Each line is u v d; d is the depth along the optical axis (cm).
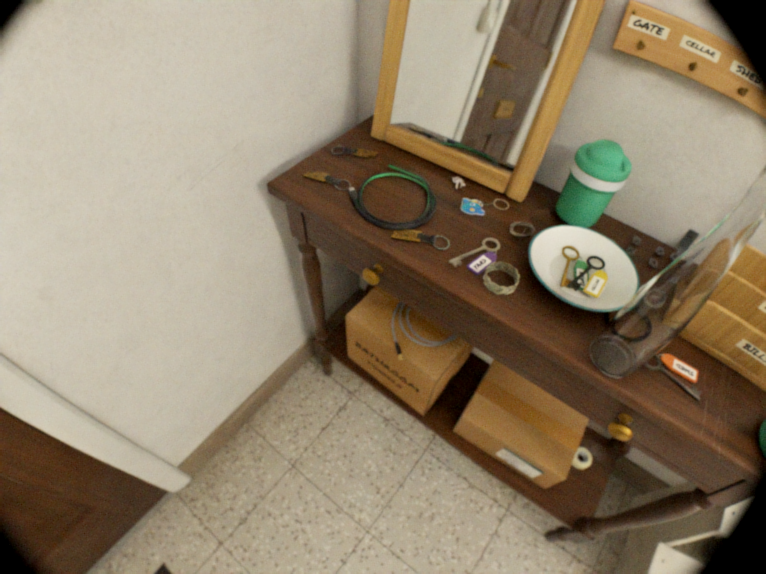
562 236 60.0
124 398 77.3
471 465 118.2
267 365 121.1
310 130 82.5
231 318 94.0
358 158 76.0
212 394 104.0
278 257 96.7
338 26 72.8
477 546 103.9
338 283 132.0
